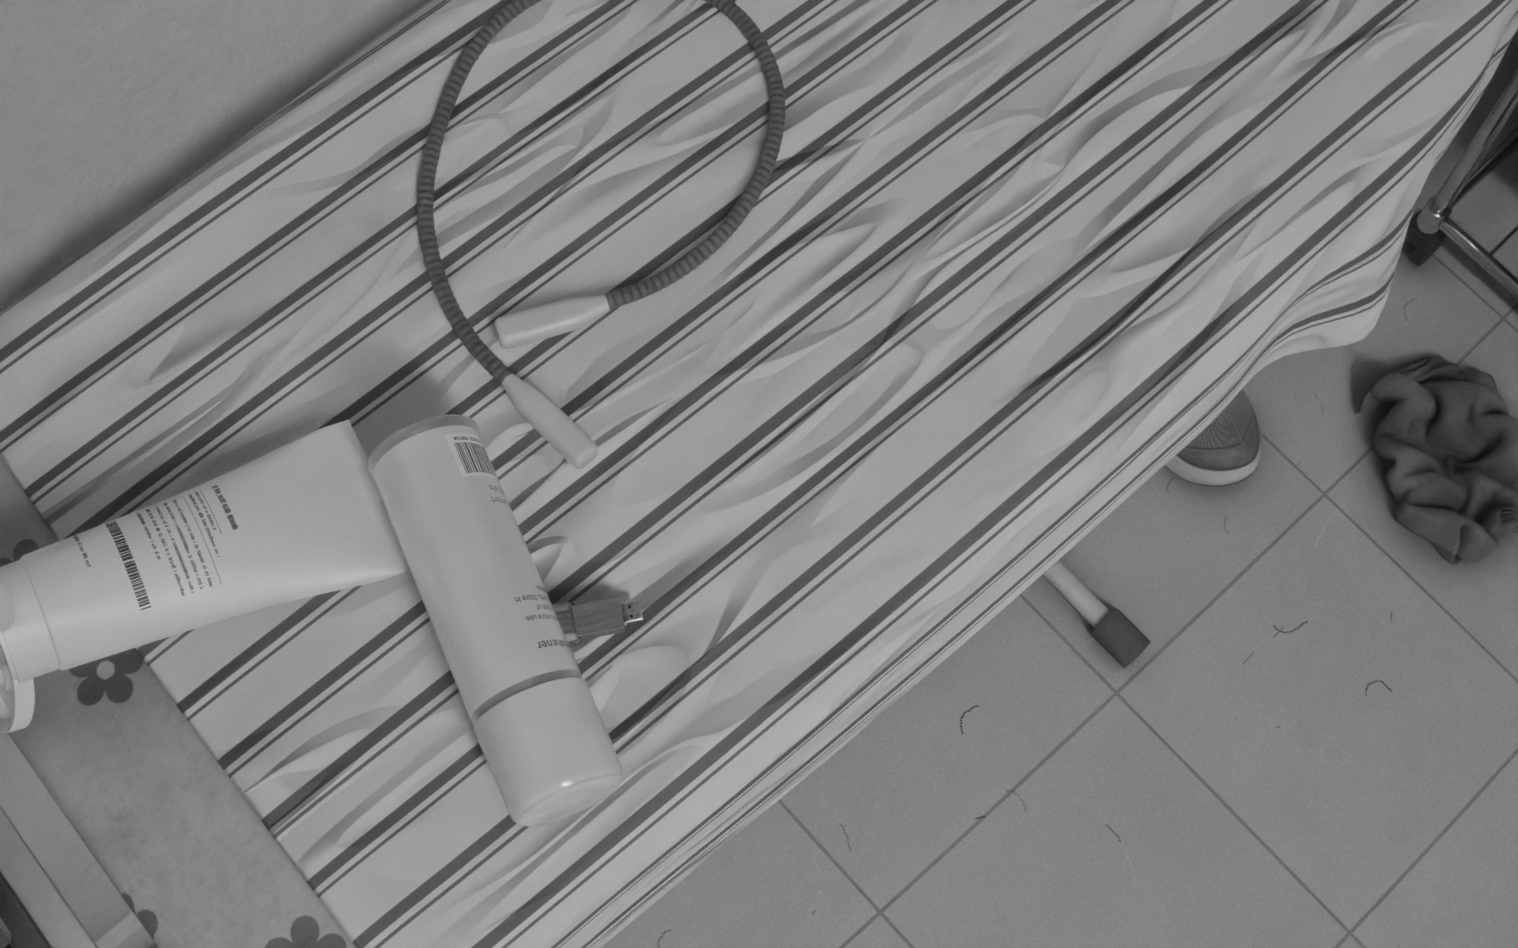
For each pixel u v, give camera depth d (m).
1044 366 0.705
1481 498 1.613
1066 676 1.594
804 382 0.706
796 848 1.532
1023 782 1.555
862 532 0.677
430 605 0.615
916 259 0.729
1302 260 0.729
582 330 0.715
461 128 0.754
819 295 0.722
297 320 0.717
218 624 0.664
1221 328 0.714
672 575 0.673
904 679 0.710
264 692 0.654
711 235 0.725
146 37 0.717
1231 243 0.724
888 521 0.679
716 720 0.648
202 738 0.648
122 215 0.791
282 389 0.704
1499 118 1.527
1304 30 0.774
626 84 0.763
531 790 0.582
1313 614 1.618
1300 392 1.710
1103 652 1.603
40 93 0.696
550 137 0.752
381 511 0.668
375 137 0.749
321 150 0.742
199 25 0.736
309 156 0.741
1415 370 1.688
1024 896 1.515
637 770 0.641
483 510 0.620
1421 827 1.538
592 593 0.670
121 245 0.720
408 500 0.621
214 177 0.734
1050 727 1.575
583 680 0.609
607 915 0.659
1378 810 1.544
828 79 0.765
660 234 0.733
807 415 0.700
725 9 0.772
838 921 1.507
